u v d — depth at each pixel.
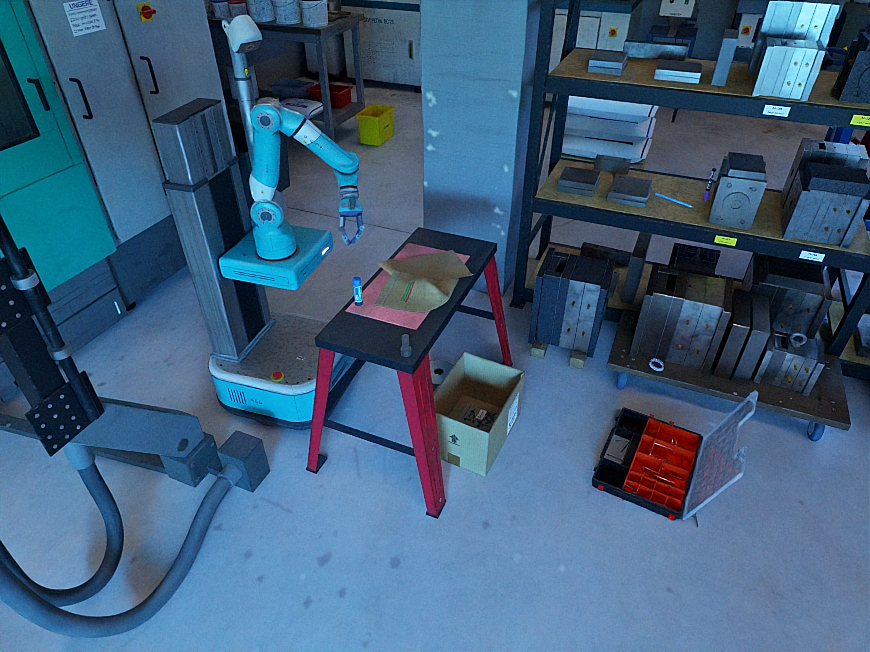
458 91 2.431
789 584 1.754
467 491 2.020
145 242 2.800
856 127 1.923
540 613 1.688
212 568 1.800
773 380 2.204
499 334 2.338
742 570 1.790
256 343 2.268
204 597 1.728
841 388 2.197
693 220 2.365
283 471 2.090
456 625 1.662
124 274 2.732
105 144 2.439
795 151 4.444
